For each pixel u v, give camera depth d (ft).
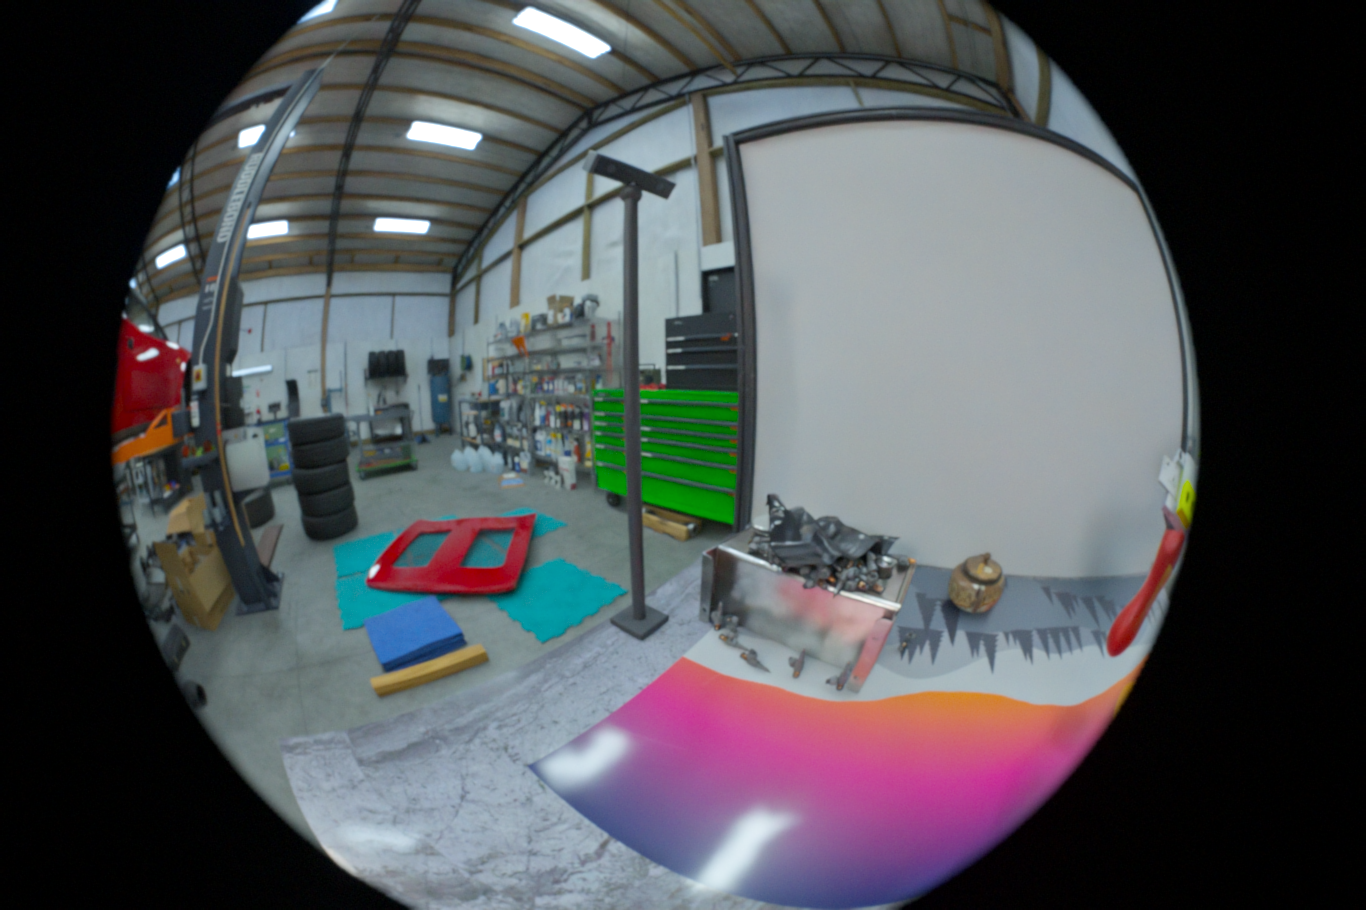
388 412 13.549
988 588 0.908
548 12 4.083
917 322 1.478
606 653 1.203
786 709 0.831
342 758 0.278
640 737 0.768
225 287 1.653
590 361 10.856
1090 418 0.683
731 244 8.686
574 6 3.946
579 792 0.521
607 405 9.279
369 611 3.881
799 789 0.476
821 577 1.031
